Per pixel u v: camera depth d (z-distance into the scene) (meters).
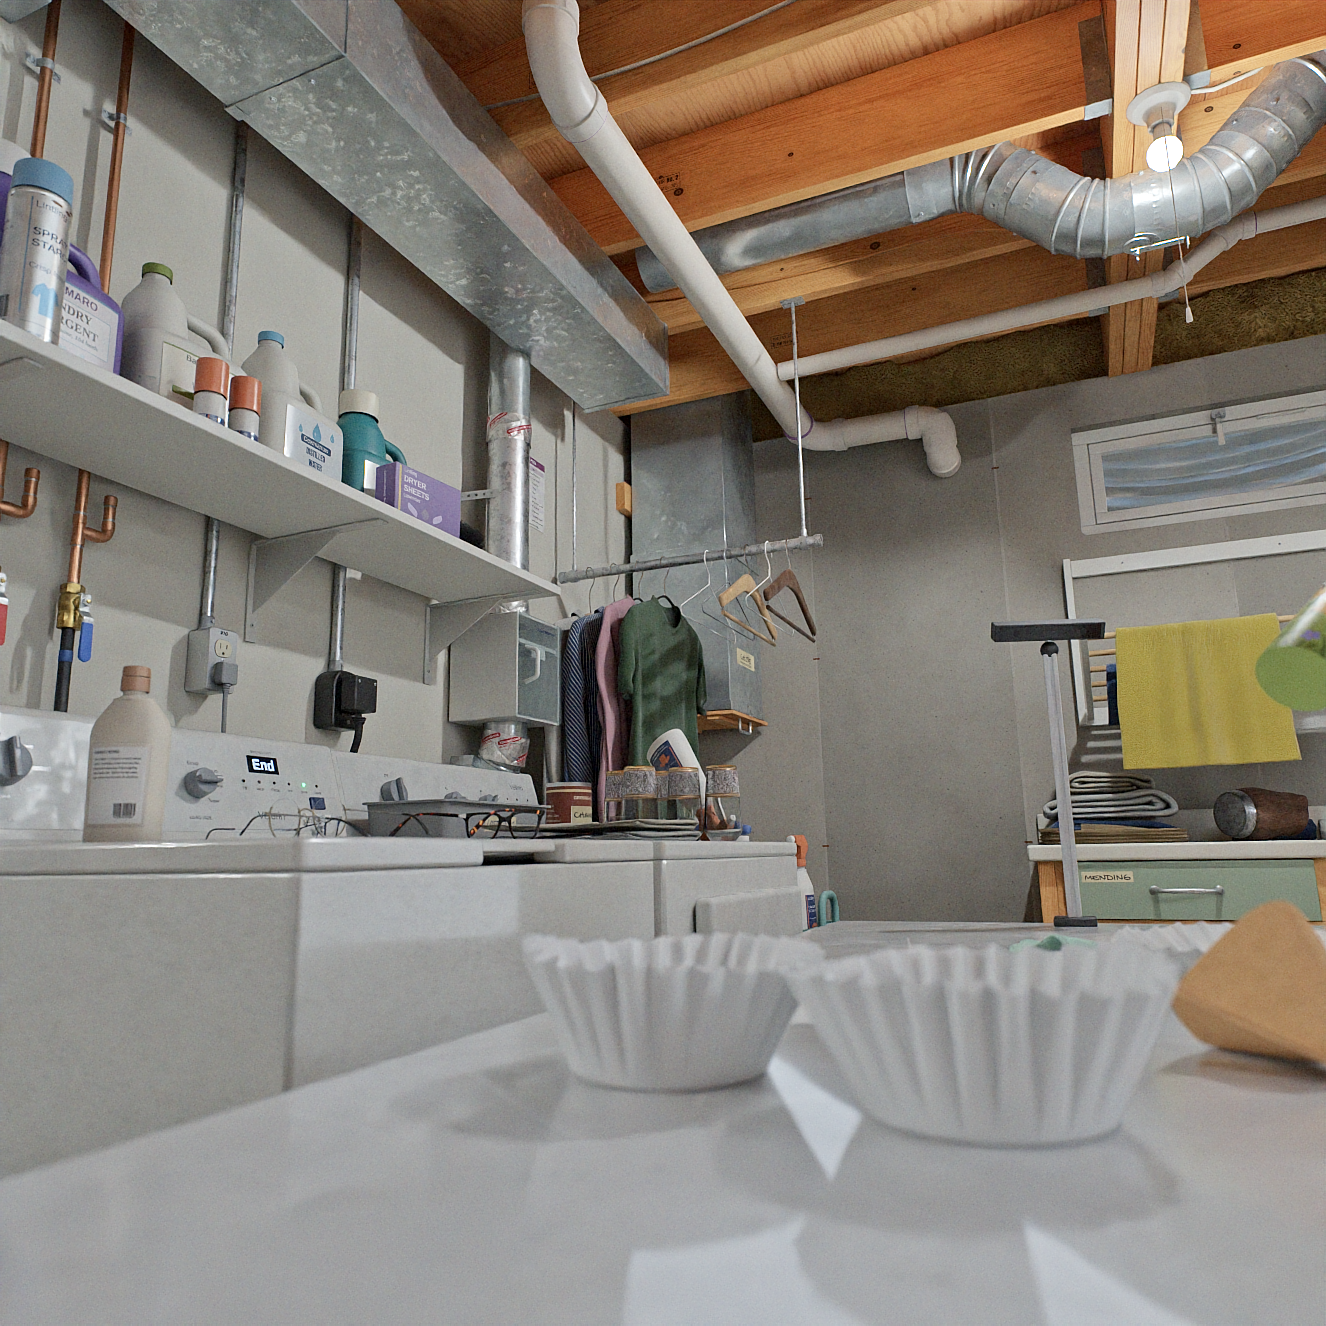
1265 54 1.809
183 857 0.823
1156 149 1.863
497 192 1.902
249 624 1.721
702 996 0.474
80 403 1.209
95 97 1.542
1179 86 1.852
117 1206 0.339
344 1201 0.340
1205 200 1.964
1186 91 1.863
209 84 1.566
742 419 3.341
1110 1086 0.387
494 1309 0.257
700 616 3.039
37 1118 0.840
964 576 3.085
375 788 1.765
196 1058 0.780
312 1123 0.441
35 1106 0.843
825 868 3.107
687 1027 0.481
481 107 1.879
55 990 0.858
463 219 1.906
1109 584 2.908
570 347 2.393
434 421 2.301
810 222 2.321
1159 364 3.029
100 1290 0.272
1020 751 2.929
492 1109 0.459
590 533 2.999
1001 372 3.205
